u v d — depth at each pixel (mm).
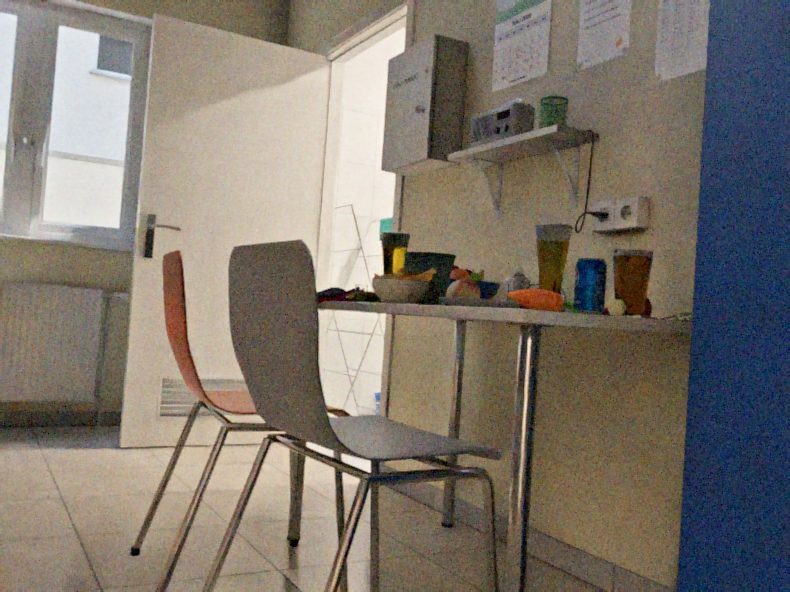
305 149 3994
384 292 1855
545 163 2422
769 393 1137
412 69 2919
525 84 2543
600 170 2204
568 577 2154
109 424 4140
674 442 1905
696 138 1916
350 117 4834
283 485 3032
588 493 2149
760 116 1185
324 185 4091
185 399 3684
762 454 1139
